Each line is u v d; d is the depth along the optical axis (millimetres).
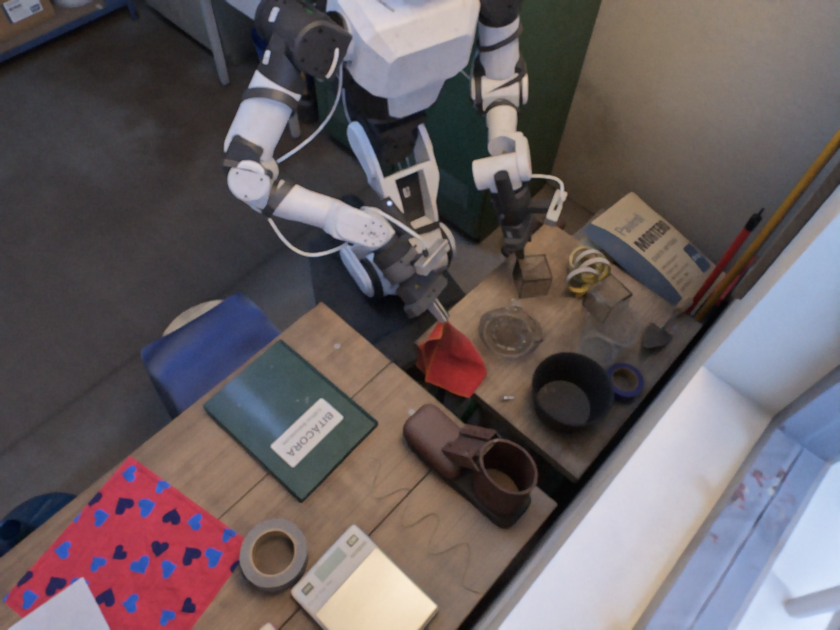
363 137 1520
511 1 1288
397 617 1081
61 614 1091
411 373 2056
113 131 2771
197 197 2591
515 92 1488
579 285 1675
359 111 1542
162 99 2894
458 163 2207
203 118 2840
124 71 2986
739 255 2256
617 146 2332
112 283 2350
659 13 1911
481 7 1271
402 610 1087
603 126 2320
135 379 2148
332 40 1133
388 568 1122
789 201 1503
